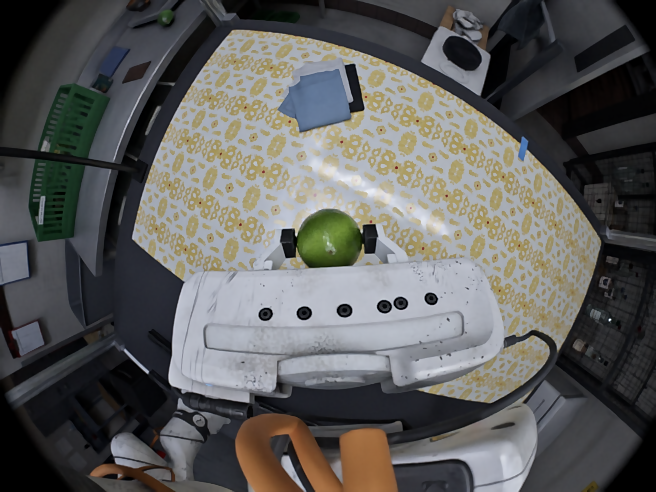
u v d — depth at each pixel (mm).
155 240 500
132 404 1194
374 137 454
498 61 878
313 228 161
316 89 425
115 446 141
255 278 131
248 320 112
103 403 1295
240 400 92
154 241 501
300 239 168
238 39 436
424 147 451
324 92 424
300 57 440
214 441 842
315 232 160
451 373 84
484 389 501
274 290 126
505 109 719
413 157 455
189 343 100
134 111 434
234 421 509
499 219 456
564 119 1123
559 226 445
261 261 150
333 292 124
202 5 307
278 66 444
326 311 116
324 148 461
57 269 583
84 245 482
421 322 112
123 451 145
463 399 507
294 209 476
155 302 520
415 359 87
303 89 428
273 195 475
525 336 107
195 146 472
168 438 283
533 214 449
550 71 378
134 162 753
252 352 102
